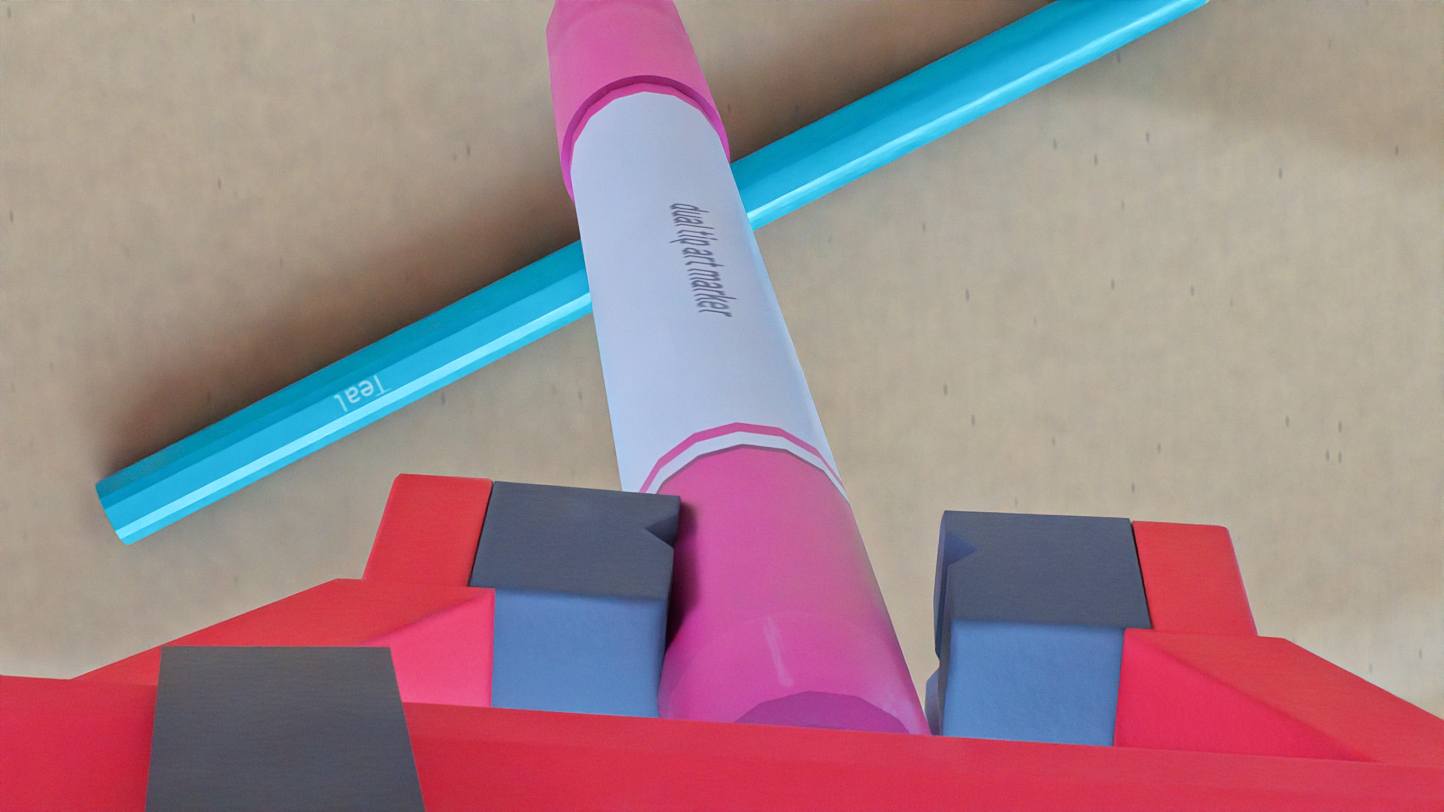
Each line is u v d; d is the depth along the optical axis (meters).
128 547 0.378
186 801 0.115
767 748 0.134
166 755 0.121
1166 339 0.386
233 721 0.127
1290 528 0.391
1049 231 0.383
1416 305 0.389
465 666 0.169
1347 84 0.384
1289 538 0.392
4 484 0.375
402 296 0.377
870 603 0.172
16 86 0.369
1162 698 0.167
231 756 0.121
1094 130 0.382
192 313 0.375
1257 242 0.386
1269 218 0.386
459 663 0.169
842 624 0.165
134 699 0.136
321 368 0.377
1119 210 0.384
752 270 0.232
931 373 0.384
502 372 0.379
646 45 0.295
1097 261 0.384
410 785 0.118
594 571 0.173
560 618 0.171
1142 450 0.388
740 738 0.136
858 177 0.375
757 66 0.377
